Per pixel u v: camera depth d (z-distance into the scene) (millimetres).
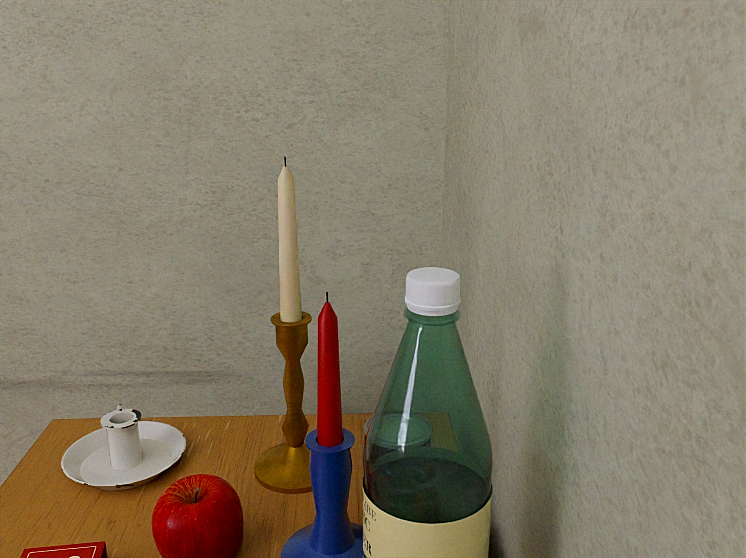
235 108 980
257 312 1077
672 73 303
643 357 335
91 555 591
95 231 1027
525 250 556
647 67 328
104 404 1115
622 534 364
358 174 1016
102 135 984
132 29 942
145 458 757
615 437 372
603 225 386
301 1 940
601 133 388
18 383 1098
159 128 984
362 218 1037
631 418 350
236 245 1042
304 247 1047
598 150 393
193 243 1039
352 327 1091
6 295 1052
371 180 1020
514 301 594
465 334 846
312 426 826
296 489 702
